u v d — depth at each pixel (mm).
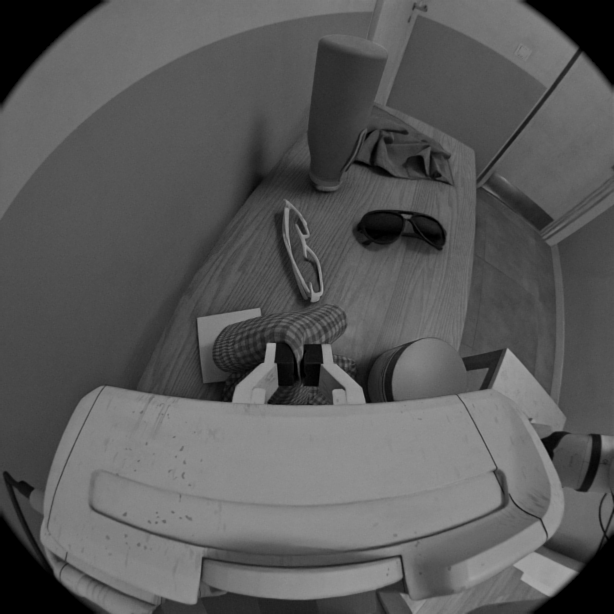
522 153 1087
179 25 80
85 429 61
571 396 927
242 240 310
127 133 114
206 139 200
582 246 1122
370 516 55
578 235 1173
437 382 211
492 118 982
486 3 353
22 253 76
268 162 359
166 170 175
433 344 222
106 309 175
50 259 101
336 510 57
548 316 1276
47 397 118
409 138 381
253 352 149
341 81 170
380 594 328
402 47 793
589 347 906
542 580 309
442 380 212
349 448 72
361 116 214
